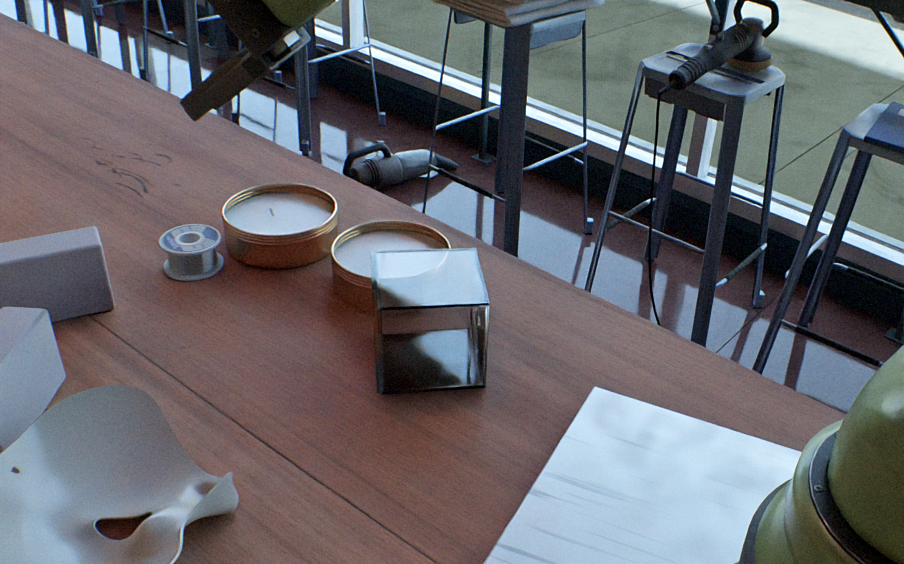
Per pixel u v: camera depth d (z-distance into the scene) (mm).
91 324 676
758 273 2772
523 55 2492
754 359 2611
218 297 727
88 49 3777
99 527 521
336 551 534
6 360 541
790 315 2831
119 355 651
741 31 2275
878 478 331
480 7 2422
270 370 661
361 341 704
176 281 737
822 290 2703
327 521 552
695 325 2494
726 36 2254
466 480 598
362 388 659
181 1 4243
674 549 558
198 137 960
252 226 777
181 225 809
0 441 535
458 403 660
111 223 797
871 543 342
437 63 3860
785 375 2567
